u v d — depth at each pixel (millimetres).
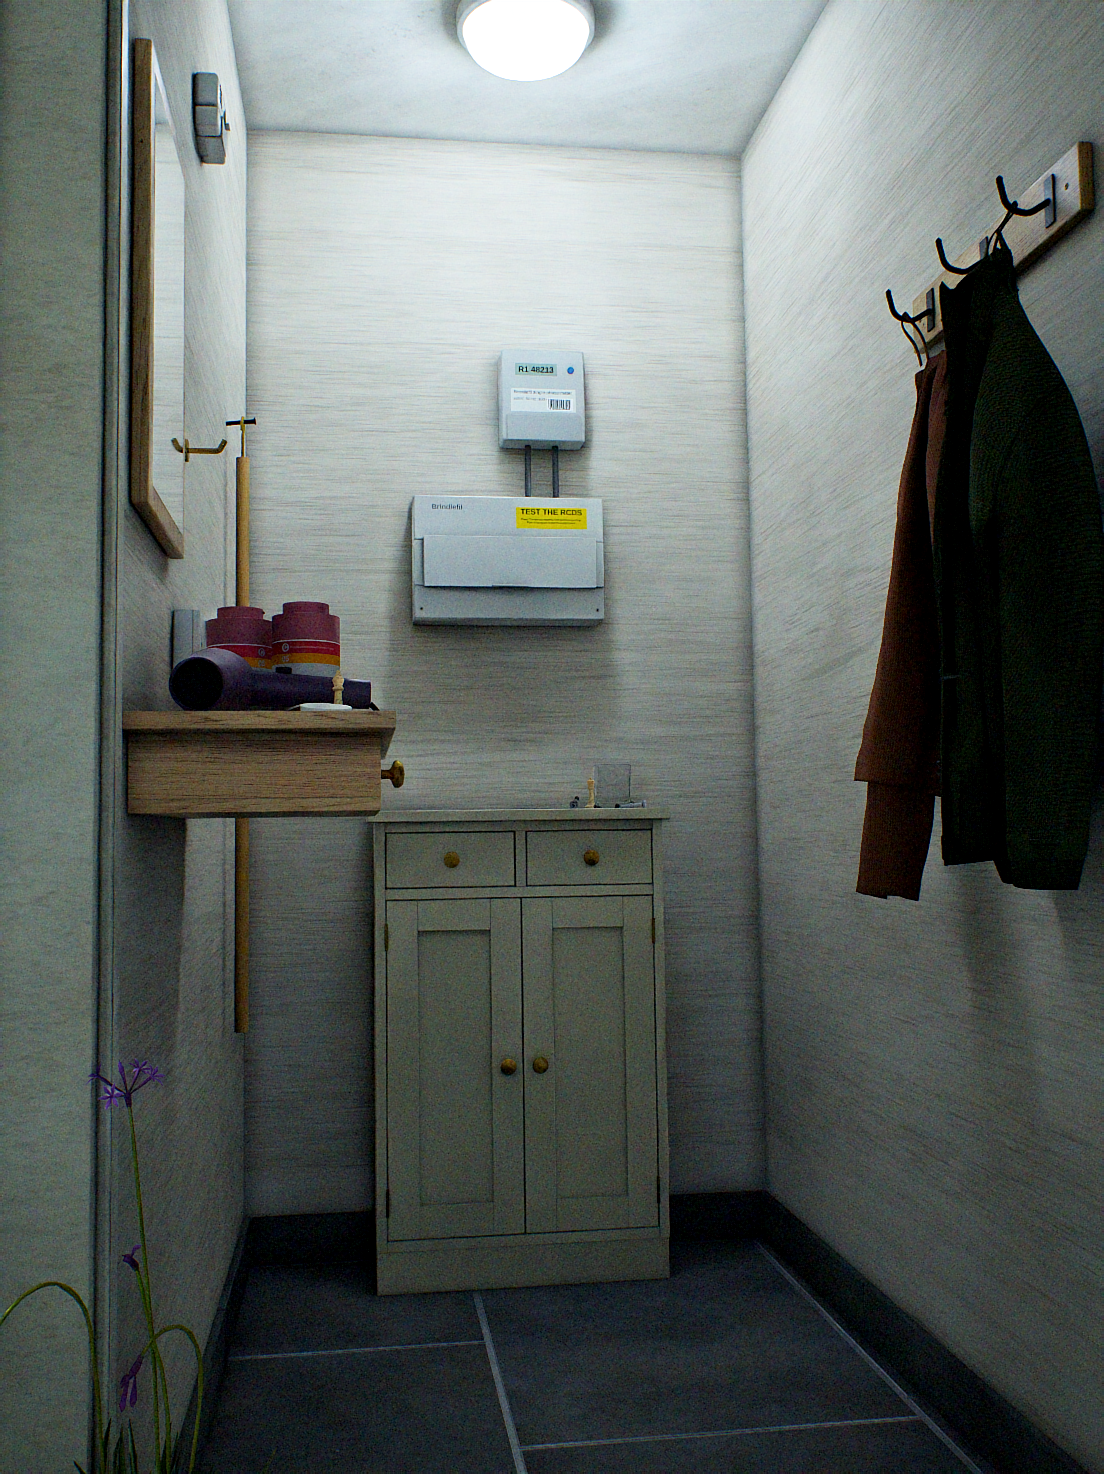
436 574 2856
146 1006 1535
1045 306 1757
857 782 2424
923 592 2022
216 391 2327
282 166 2998
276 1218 2820
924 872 2139
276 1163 2842
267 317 2969
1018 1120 1837
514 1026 2698
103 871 1255
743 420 3101
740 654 3060
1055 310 1732
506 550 2881
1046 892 1760
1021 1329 1831
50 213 1269
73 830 1232
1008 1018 1864
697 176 3129
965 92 1985
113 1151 1249
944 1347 2064
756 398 3028
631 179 3107
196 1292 1995
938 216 2079
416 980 2678
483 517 2901
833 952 2550
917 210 2156
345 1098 2871
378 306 3004
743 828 3032
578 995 2728
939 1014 2085
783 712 2844
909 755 1974
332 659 1632
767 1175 2967
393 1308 2559
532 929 2717
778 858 2882
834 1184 2549
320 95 2861
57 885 1226
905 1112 2217
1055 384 1619
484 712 2971
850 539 2454
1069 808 1552
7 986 1214
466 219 3046
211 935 2216
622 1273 2695
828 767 2573
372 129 3002
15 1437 1188
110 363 1289
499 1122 2680
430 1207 2650
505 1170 2675
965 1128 1997
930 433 1988
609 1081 2724
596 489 3042
